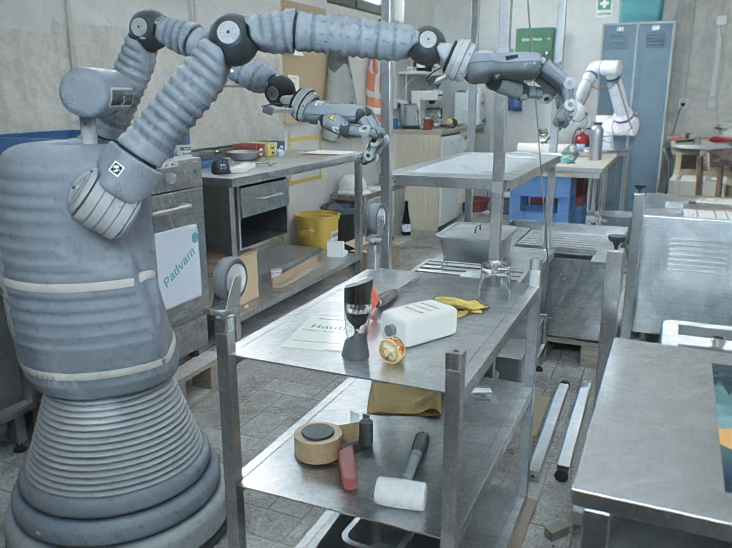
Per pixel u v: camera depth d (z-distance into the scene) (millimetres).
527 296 1818
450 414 1242
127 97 1727
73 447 1717
